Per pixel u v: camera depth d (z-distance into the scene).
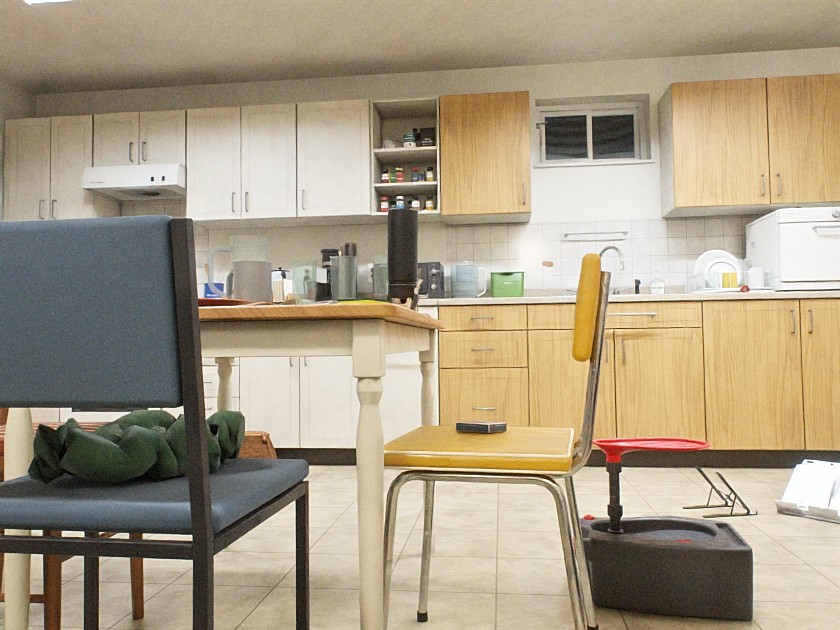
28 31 3.783
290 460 1.222
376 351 1.214
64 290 0.826
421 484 3.250
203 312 1.221
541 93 4.318
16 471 1.289
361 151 4.096
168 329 0.817
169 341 0.818
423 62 4.269
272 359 3.801
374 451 1.212
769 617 1.645
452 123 4.043
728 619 1.629
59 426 0.977
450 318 3.706
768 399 3.499
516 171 3.987
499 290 4.126
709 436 3.525
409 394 3.704
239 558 2.155
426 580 1.644
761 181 3.825
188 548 0.845
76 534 2.456
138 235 0.809
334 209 4.101
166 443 1.006
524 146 3.988
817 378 3.475
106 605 1.776
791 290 3.595
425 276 3.999
